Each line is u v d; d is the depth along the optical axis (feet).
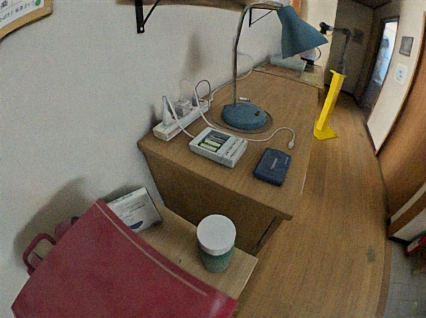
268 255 3.360
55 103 0.692
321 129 6.974
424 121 2.692
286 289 2.736
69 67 0.684
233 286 1.218
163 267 0.435
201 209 1.671
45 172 0.737
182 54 1.542
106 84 0.991
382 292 2.012
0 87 0.290
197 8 1.374
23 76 0.418
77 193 1.027
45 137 0.691
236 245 1.852
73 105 0.819
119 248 0.470
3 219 0.396
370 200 4.248
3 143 0.400
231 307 0.401
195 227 1.648
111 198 1.386
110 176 1.314
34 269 0.307
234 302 0.414
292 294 2.633
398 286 1.904
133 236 0.511
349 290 2.404
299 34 0.924
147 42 1.129
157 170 1.659
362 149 6.244
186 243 1.515
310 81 2.982
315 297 2.488
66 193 0.929
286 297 2.600
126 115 1.270
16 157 0.508
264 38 3.355
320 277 2.823
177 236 1.563
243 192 1.106
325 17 5.746
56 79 0.637
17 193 0.529
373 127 6.773
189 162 1.296
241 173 1.227
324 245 3.405
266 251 3.434
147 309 0.336
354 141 6.664
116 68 1.006
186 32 1.436
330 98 5.991
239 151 1.272
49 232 0.791
